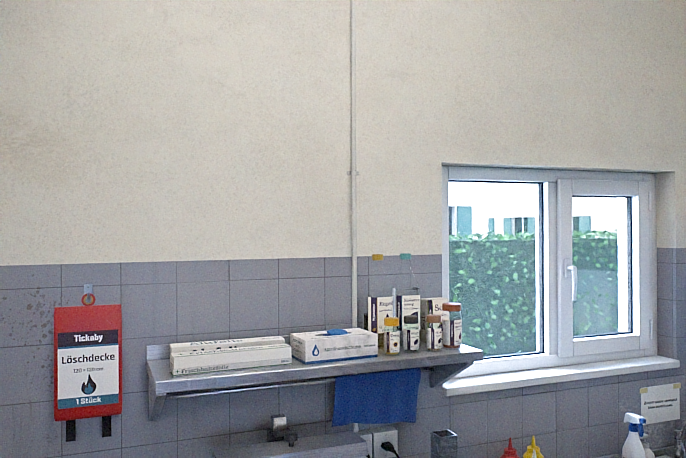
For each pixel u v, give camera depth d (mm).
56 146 1678
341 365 1679
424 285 2100
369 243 2024
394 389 1970
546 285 2412
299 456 1611
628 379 2439
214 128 1838
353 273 1987
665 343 2585
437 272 2119
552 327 2407
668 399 2518
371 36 2031
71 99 1693
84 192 1704
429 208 2109
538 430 2275
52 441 1671
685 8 2566
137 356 1754
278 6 1913
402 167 2071
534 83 2276
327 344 1704
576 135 2348
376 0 2038
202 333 1822
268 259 1897
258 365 1631
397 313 1930
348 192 1998
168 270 1787
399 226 2066
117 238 1735
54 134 1677
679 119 2550
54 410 1633
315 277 1954
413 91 2088
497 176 2315
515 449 2118
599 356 2495
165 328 1783
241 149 1868
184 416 1801
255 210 1883
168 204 1787
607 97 2406
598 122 2389
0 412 1625
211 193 1834
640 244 2551
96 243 1715
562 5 2326
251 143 1879
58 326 1638
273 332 1902
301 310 1936
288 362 1664
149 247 1767
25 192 1650
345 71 1996
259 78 1890
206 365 1574
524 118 2258
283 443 1675
